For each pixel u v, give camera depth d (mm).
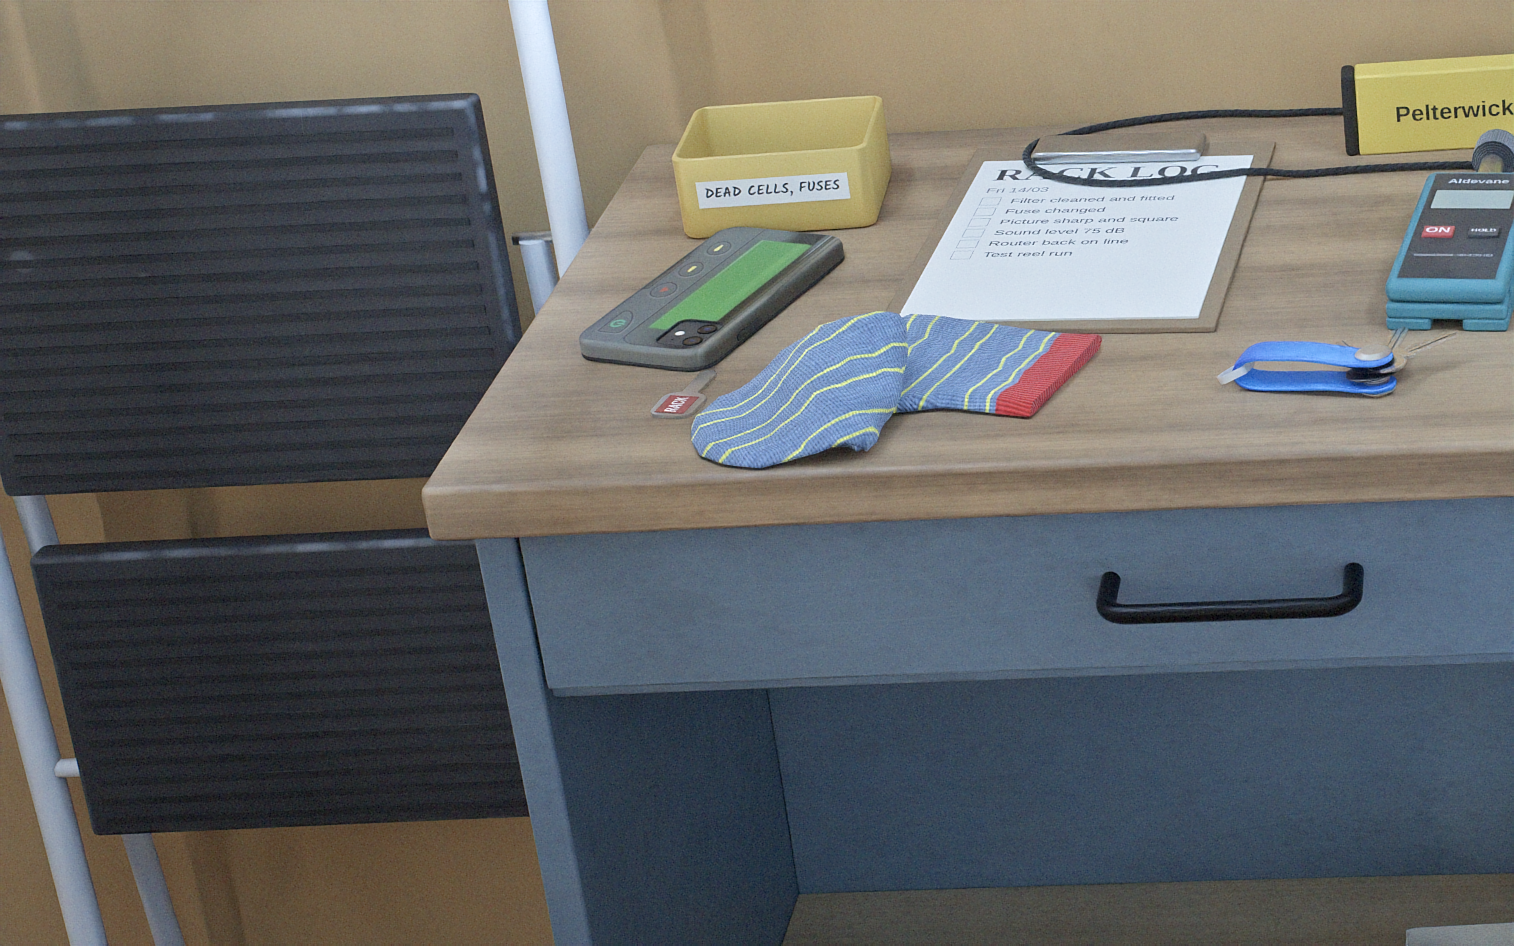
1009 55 1858
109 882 2153
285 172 1805
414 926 2152
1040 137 1851
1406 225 1683
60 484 1890
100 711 1956
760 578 1530
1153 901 2025
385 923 2153
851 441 1471
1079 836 2035
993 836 2040
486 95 1893
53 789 2006
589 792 1633
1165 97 1862
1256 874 2038
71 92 1911
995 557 1516
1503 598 1505
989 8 1846
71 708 1957
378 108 1787
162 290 1838
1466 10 1826
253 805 1974
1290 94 1855
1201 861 2037
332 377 1850
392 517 2020
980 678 1557
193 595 1922
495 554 1534
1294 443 1455
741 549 1524
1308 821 2018
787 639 1543
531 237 1837
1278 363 1536
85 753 1968
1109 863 2042
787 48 1866
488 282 1821
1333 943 1968
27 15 1892
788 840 2049
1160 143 1791
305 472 1875
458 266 1817
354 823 1975
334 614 1918
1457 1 1824
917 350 1566
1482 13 1826
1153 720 1995
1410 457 1443
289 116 1792
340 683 1937
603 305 1672
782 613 1537
